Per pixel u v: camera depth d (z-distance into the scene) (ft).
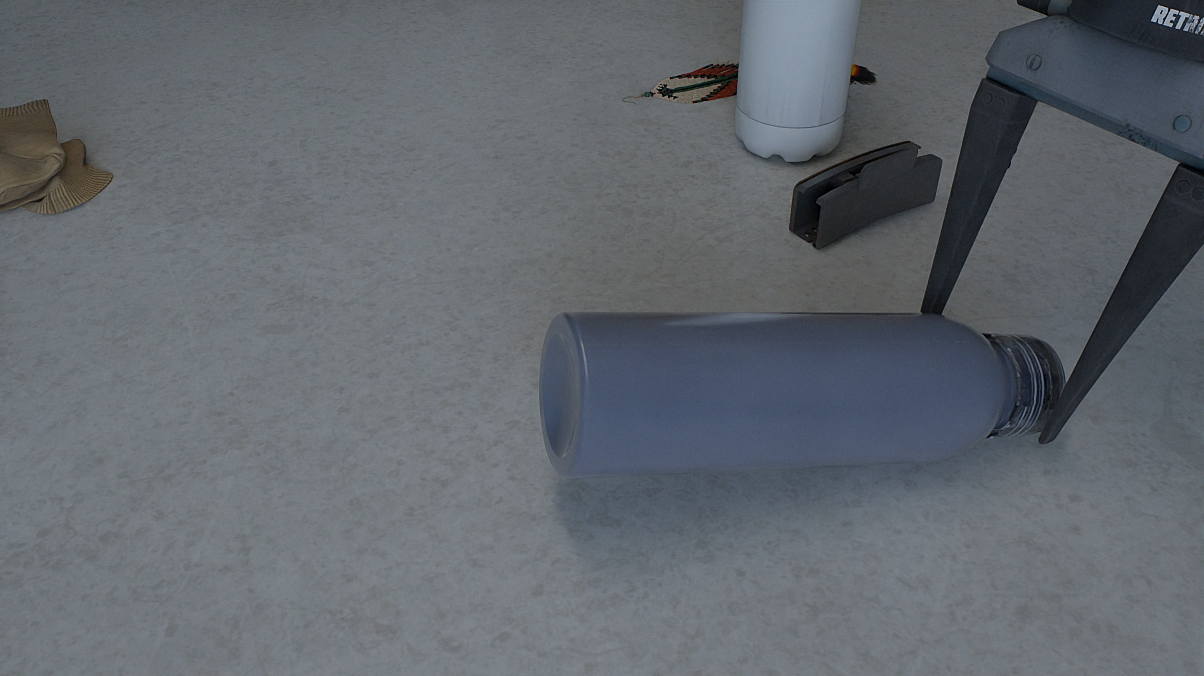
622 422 1.321
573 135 2.432
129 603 1.416
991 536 1.486
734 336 1.393
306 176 2.302
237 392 1.748
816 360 1.405
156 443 1.656
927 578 1.430
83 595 1.428
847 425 1.419
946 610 1.389
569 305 1.923
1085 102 1.376
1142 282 1.380
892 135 2.411
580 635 1.366
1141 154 2.327
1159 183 2.229
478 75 2.691
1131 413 1.679
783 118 2.232
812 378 1.396
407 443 1.648
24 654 1.356
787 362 1.392
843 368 1.413
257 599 1.418
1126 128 1.374
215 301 1.947
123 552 1.485
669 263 2.023
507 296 1.947
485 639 1.364
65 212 2.199
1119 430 1.649
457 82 2.660
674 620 1.383
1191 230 1.322
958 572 1.437
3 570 1.463
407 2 3.086
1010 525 1.501
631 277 1.989
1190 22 1.243
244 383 1.765
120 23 2.992
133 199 2.236
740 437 1.379
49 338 1.868
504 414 1.697
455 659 1.341
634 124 2.470
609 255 2.047
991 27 2.884
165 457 1.631
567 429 1.425
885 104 2.533
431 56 2.786
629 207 2.183
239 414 1.706
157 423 1.692
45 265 2.047
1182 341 1.818
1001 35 1.459
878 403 1.424
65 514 1.542
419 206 2.198
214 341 1.855
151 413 1.711
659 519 1.519
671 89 2.597
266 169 2.328
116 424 1.691
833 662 1.330
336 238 2.107
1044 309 1.894
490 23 2.955
